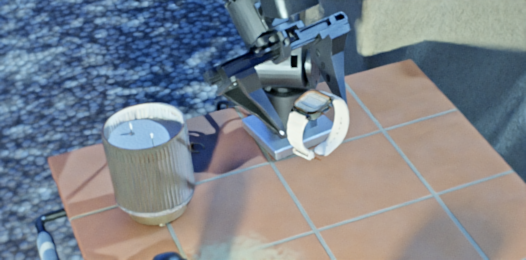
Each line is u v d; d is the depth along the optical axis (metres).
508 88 1.917
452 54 1.844
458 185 1.482
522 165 2.013
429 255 1.381
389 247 1.399
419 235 1.412
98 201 1.520
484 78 1.890
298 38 1.303
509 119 1.951
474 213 1.435
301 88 1.543
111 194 1.530
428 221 1.431
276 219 1.460
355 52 1.831
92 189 1.542
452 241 1.397
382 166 1.527
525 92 1.934
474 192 1.468
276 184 1.517
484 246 1.385
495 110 1.931
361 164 1.535
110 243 1.450
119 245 1.446
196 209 1.490
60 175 1.573
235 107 1.667
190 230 1.457
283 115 1.556
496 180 1.483
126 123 1.467
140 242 1.447
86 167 1.583
